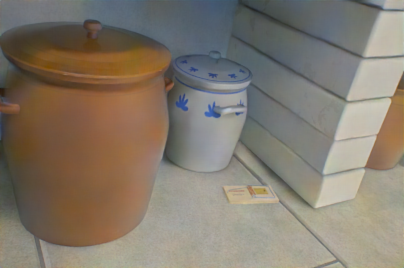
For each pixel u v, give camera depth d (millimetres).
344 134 712
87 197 552
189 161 810
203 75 739
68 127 502
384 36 643
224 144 797
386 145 910
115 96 507
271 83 839
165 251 625
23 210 596
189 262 614
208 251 639
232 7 931
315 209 780
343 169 766
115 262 593
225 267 617
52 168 523
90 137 509
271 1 820
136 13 829
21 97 510
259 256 648
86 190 544
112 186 556
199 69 753
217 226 692
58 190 542
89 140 510
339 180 771
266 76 851
